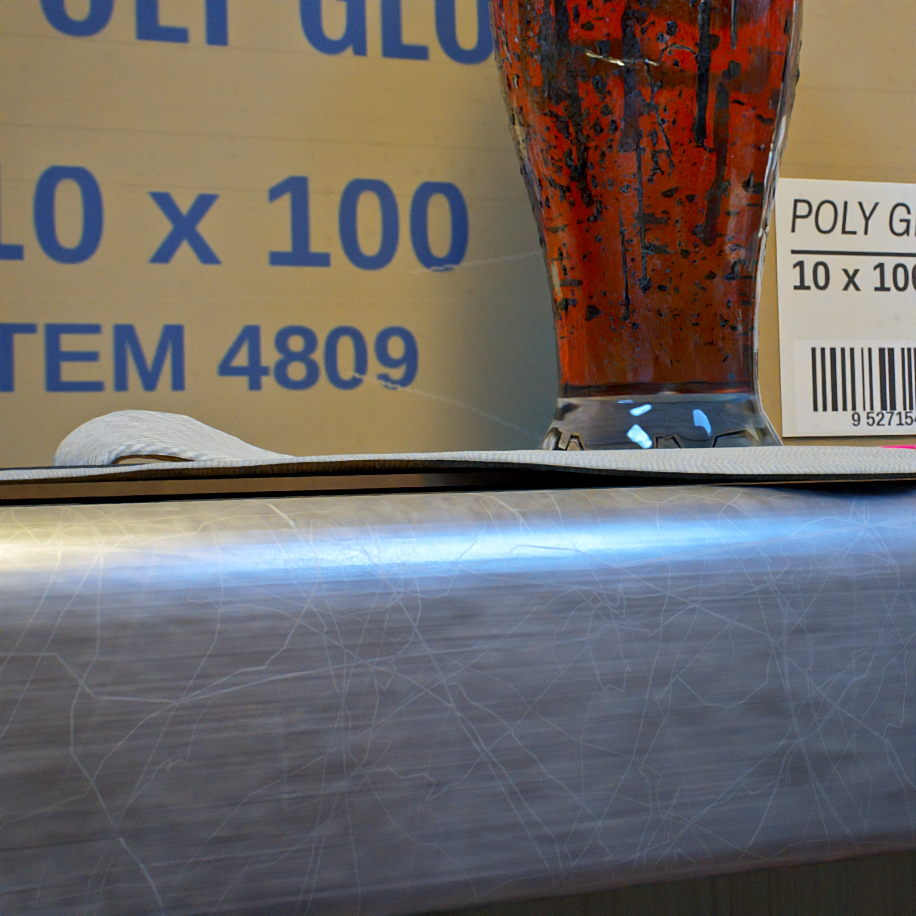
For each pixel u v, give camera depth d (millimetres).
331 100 637
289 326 627
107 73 607
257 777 217
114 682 210
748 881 1085
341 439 632
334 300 634
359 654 223
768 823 245
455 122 654
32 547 211
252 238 624
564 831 233
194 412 613
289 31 632
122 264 606
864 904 1118
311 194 632
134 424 544
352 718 222
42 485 247
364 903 222
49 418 595
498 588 231
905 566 257
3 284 591
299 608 220
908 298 725
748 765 244
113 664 210
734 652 244
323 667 221
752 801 244
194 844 213
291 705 219
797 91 710
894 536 258
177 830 213
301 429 627
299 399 627
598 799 235
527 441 659
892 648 255
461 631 228
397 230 644
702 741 242
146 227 610
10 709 206
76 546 213
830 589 251
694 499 250
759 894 1088
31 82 598
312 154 633
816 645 250
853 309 715
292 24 633
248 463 283
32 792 206
